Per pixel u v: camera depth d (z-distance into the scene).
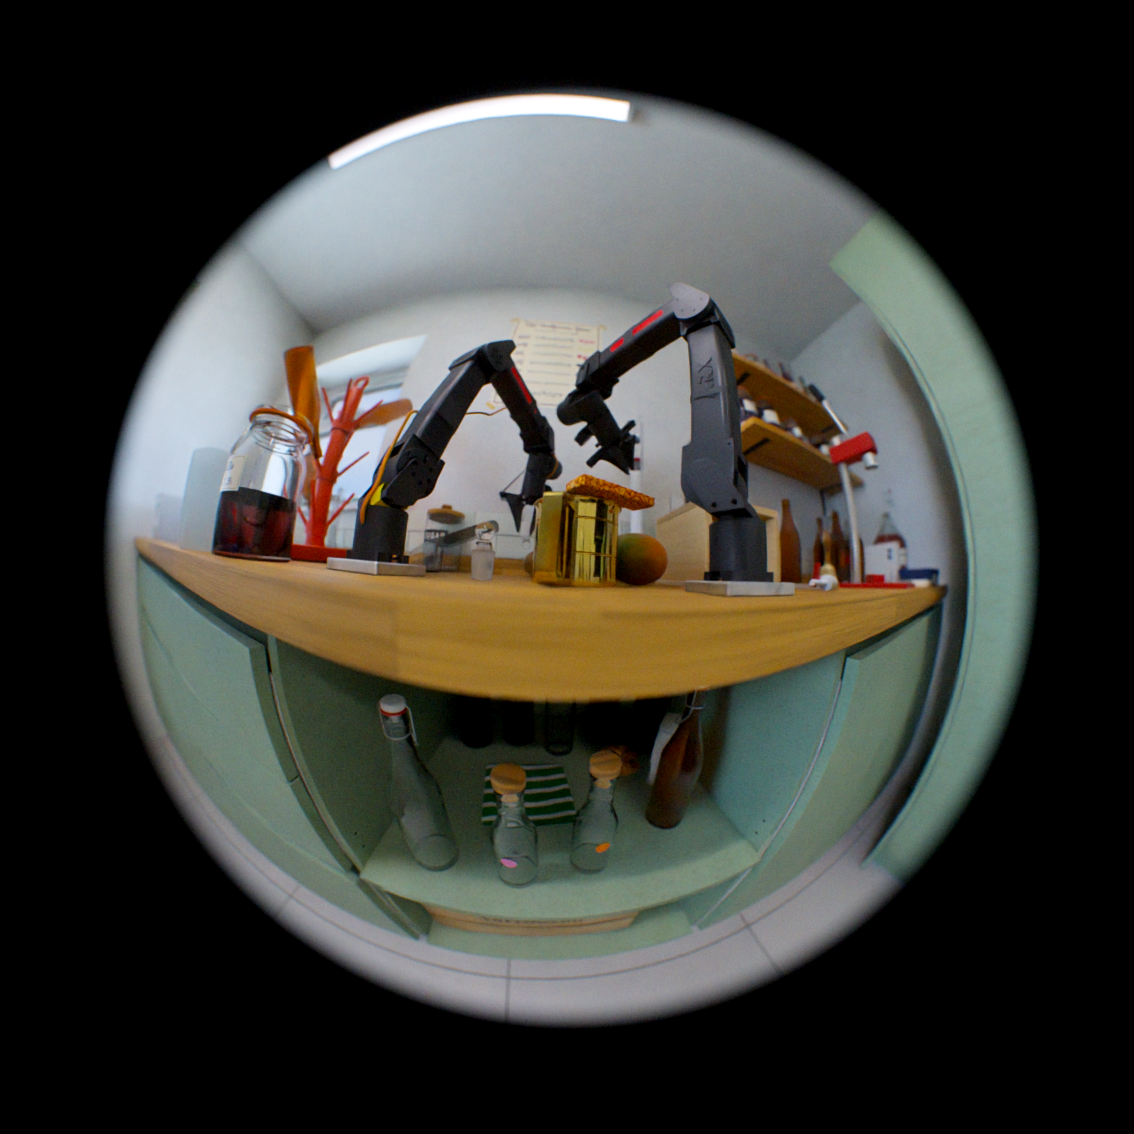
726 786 0.255
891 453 0.464
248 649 0.083
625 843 0.208
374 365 0.819
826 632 0.106
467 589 0.139
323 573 0.123
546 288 0.807
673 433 0.787
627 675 0.092
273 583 0.076
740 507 0.175
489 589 0.153
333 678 0.171
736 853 0.142
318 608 0.080
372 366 0.821
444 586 0.144
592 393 0.393
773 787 0.173
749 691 0.283
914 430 0.308
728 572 0.188
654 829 0.228
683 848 0.180
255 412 0.101
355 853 0.086
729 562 0.191
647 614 0.095
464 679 0.086
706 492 0.202
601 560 0.294
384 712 0.161
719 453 0.199
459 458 0.708
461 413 0.285
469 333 0.747
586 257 0.635
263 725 0.077
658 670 0.094
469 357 0.282
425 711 0.376
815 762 0.145
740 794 0.220
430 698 0.406
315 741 0.120
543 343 0.769
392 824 0.172
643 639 0.094
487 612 0.089
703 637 0.097
